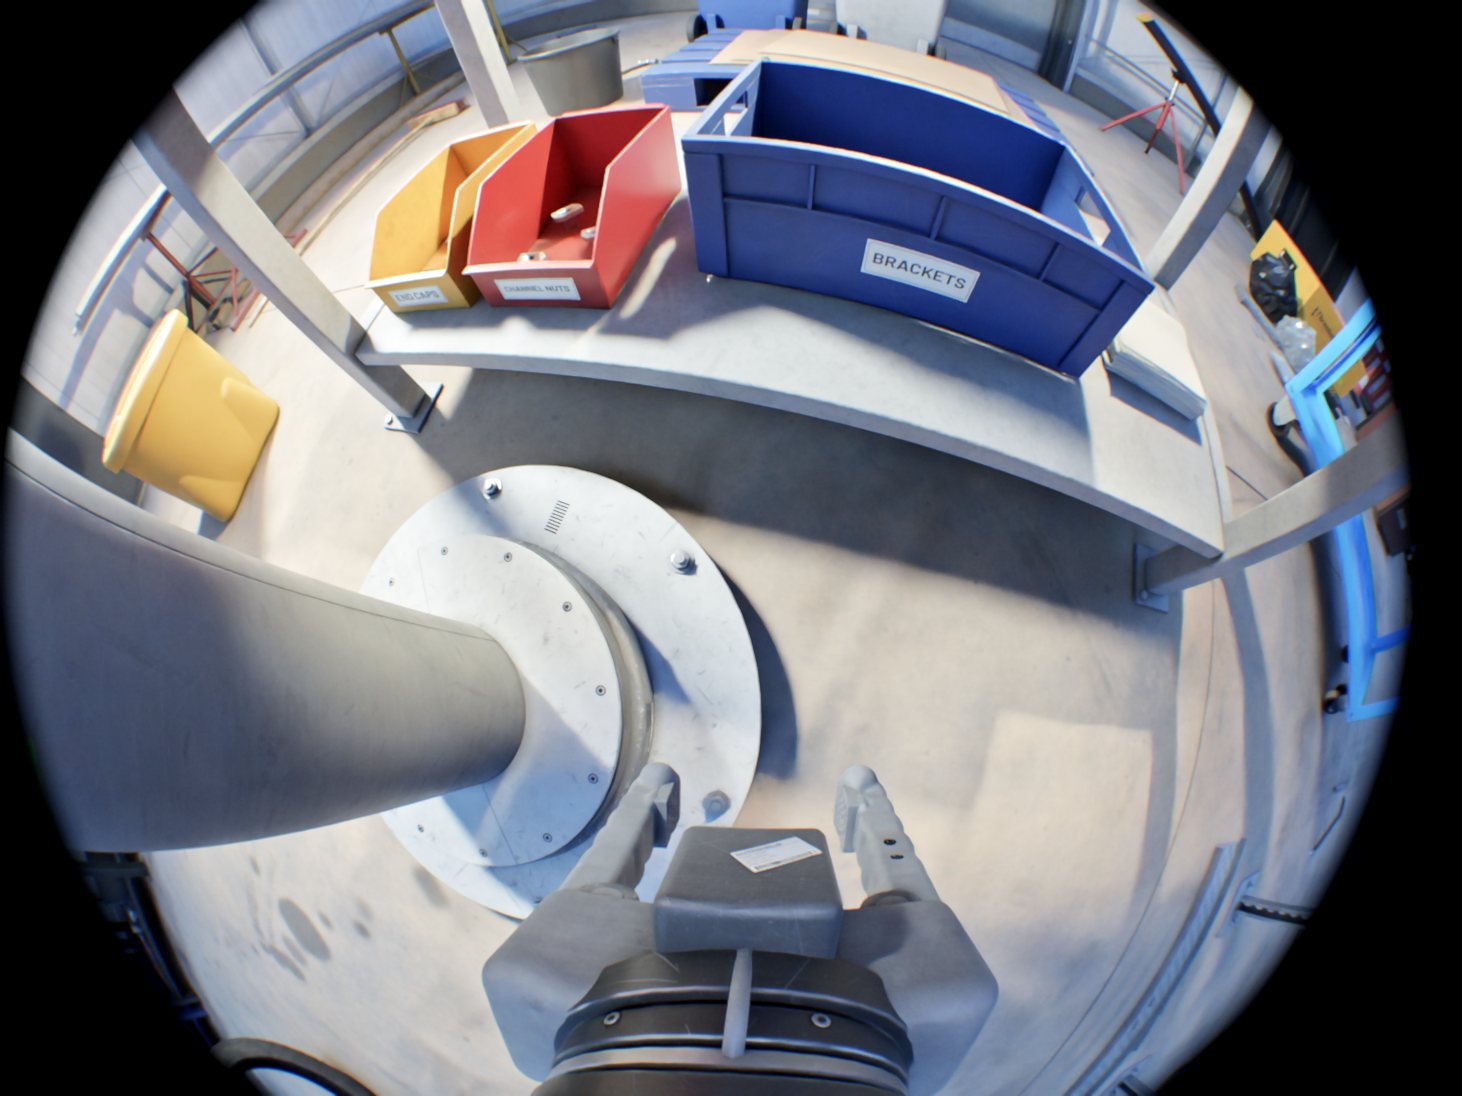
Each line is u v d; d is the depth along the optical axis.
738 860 0.076
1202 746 0.377
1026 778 0.425
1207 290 0.628
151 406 0.329
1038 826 0.404
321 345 0.414
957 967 0.051
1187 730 0.393
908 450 0.544
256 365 0.773
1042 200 0.363
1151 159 0.957
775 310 0.399
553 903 0.081
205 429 0.488
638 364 0.393
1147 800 0.378
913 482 0.533
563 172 0.439
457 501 0.523
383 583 0.402
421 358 0.443
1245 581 0.430
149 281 0.594
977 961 0.051
